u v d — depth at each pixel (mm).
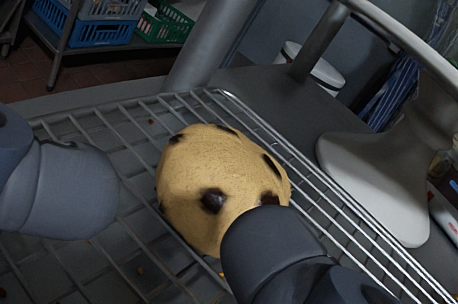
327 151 263
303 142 279
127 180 125
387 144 252
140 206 122
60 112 132
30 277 98
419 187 244
